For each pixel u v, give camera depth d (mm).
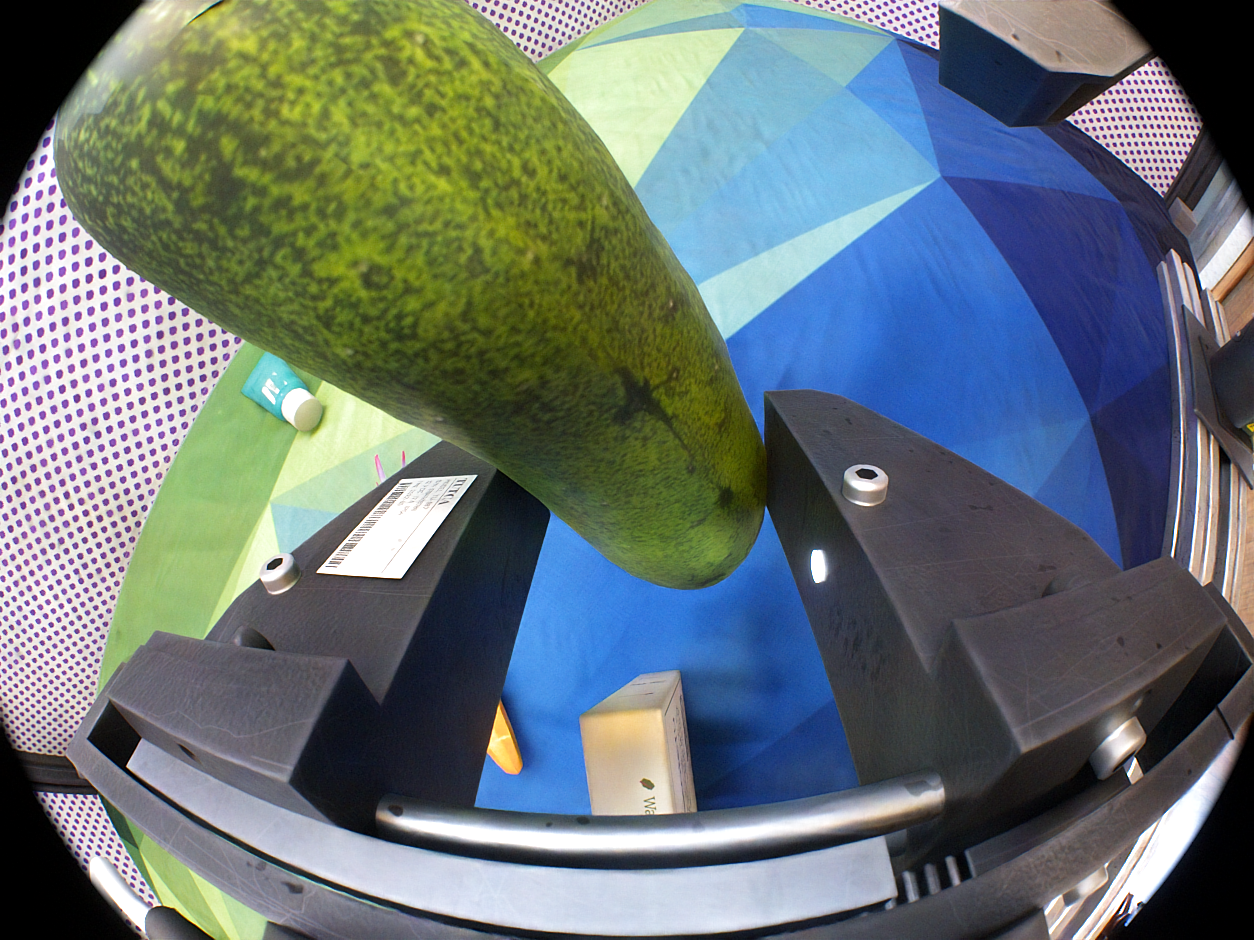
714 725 224
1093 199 299
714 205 330
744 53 416
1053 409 245
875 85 377
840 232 308
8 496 151
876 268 295
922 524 52
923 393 262
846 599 56
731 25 452
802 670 226
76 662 248
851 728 52
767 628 236
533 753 230
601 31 478
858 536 52
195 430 347
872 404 265
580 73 433
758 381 279
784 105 370
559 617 252
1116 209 292
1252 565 290
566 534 266
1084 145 331
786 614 237
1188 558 159
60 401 196
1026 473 236
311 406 301
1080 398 243
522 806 220
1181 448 199
